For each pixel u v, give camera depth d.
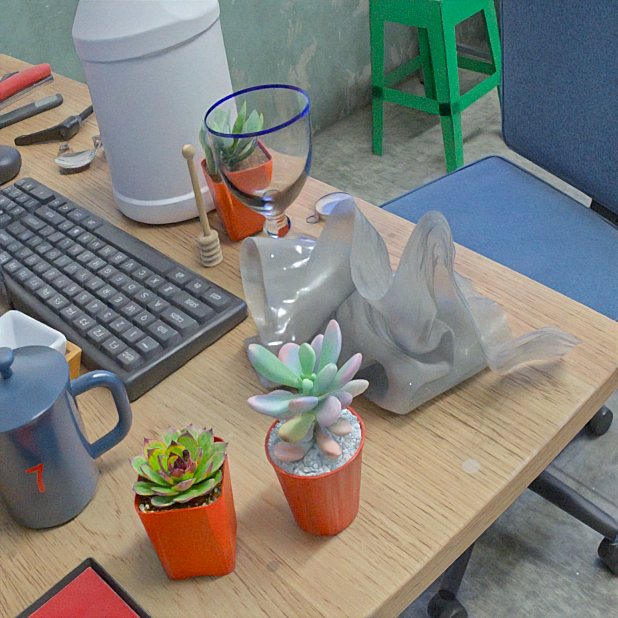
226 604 0.549
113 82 0.836
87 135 1.151
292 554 0.569
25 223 0.947
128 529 0.613
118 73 0.827
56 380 0.595
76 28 0.838
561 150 1.312
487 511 0.571
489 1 2.278
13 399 0.581
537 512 1.482
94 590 0.558
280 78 2.574
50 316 0.799
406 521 0.569
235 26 2.409
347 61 2.715
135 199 0.911
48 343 0.726
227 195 0.834
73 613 0.546
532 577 1.384
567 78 1.241
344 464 0.535
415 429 0.630
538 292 0.717
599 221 1.259
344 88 2.747
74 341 0.761
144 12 0.797
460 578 1.326
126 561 0.591
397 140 2.599
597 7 1.131
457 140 2.318
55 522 0.622
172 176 0.884
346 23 2.658
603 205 1.273
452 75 2.239
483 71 2.462
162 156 0.871
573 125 1.262
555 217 1.278
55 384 0.592
